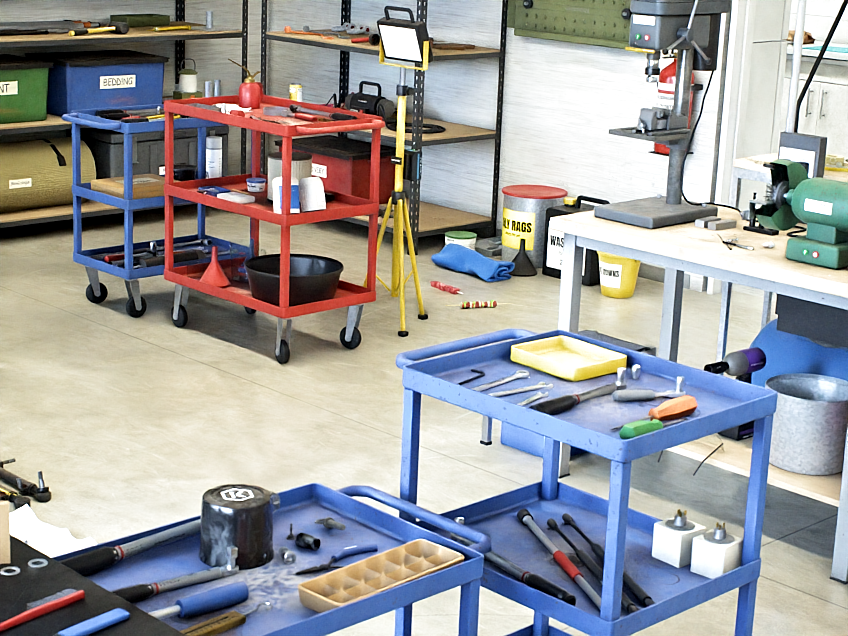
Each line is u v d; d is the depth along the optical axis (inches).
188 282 248.81
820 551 178.33
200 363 237.43
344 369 237.37
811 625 160.11
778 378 184.51
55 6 328.93
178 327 255.77
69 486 188.15
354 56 348.90
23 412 213.01
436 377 116.64
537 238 304.01
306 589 101.84
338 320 263.64
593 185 306.63
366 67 346.71
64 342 245.18
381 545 112.47
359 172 328.05
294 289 238.40
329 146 334.44
